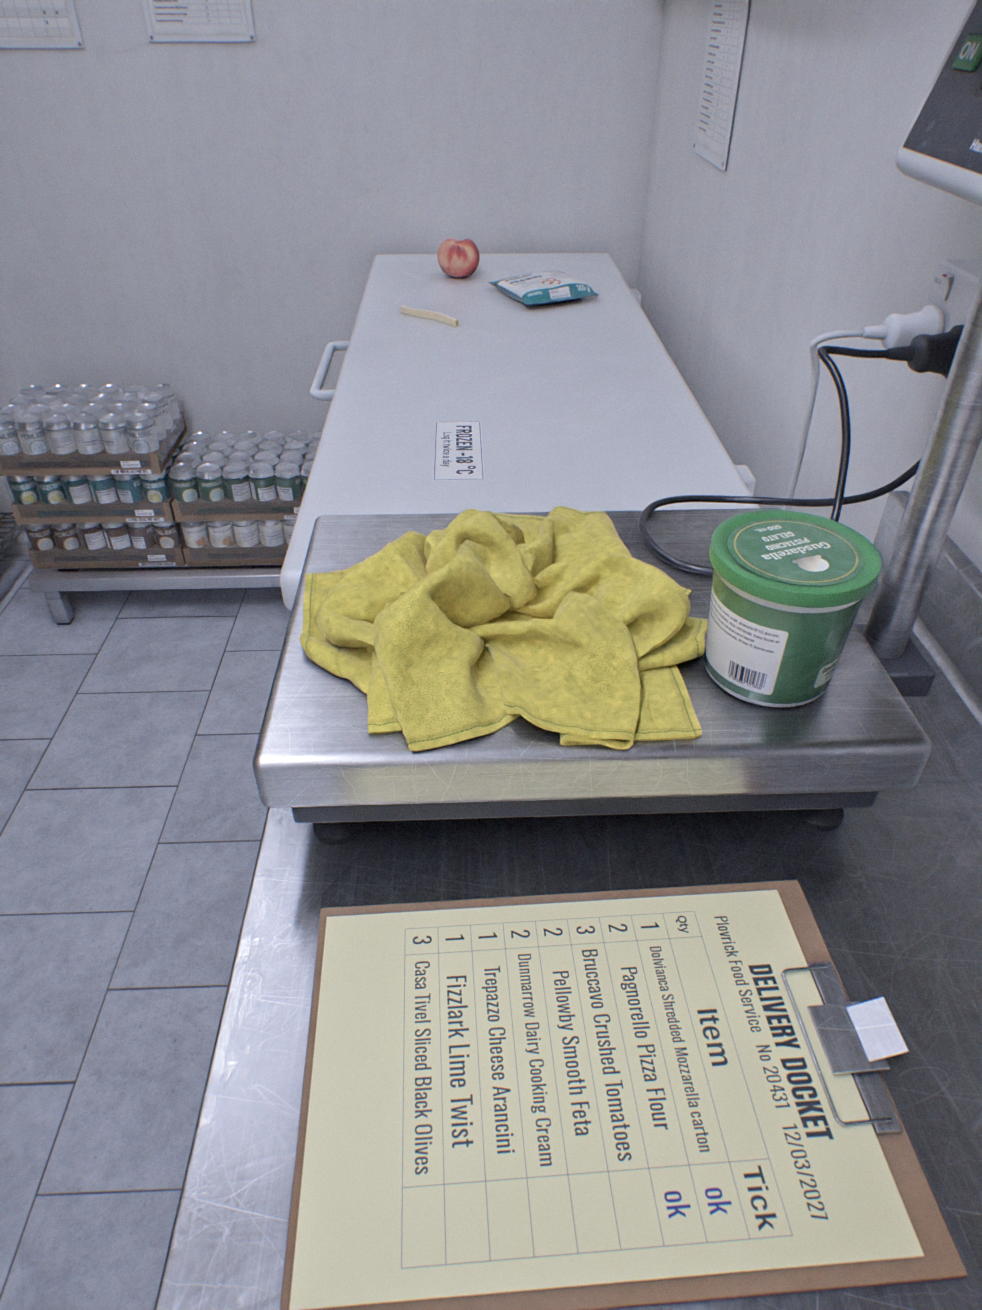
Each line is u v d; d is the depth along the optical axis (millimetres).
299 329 2284
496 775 541
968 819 630
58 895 1658
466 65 1946
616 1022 500
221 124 1997
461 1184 432
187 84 1948
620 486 1141
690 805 587
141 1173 1268
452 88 1972
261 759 531
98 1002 1483
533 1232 416
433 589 563
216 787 1883
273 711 565
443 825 625
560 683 569
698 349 1677
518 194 2109
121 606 2437
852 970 532
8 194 2068
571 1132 452
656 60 1954
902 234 897
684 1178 435
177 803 1846
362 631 583
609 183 2102
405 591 614
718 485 1144
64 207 2089
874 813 634
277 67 1935
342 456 1213
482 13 1890
